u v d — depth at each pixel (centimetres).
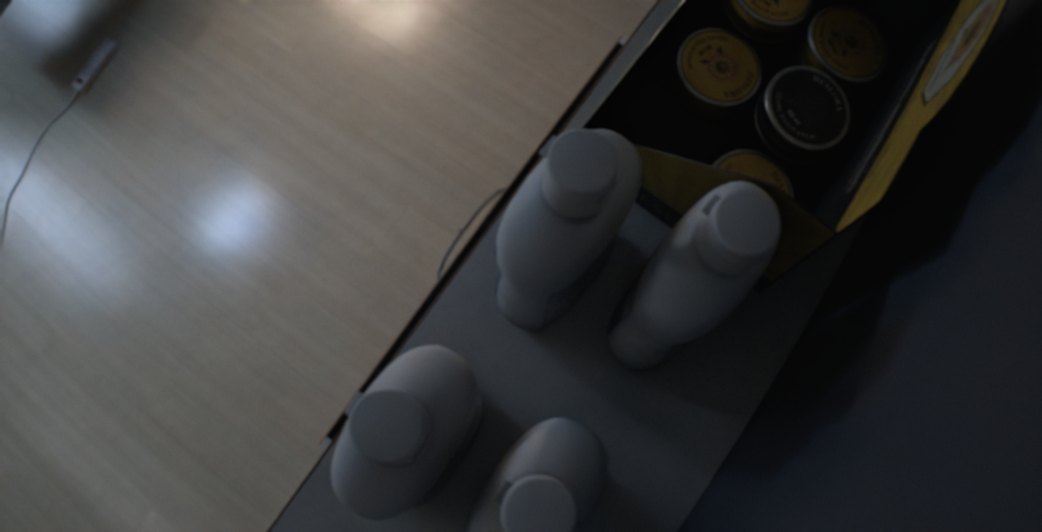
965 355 29.2
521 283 45.4
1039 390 21.9
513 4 260.7
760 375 58.7
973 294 31.9
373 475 40.2
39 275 239.6
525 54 256.3
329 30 258.6
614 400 58.3
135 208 244.7
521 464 40.4
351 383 232.5
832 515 32.4
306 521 56.2
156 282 239.1
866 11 60.9
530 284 44.9
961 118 49.3
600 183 38.8
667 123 63.0
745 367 58.8
